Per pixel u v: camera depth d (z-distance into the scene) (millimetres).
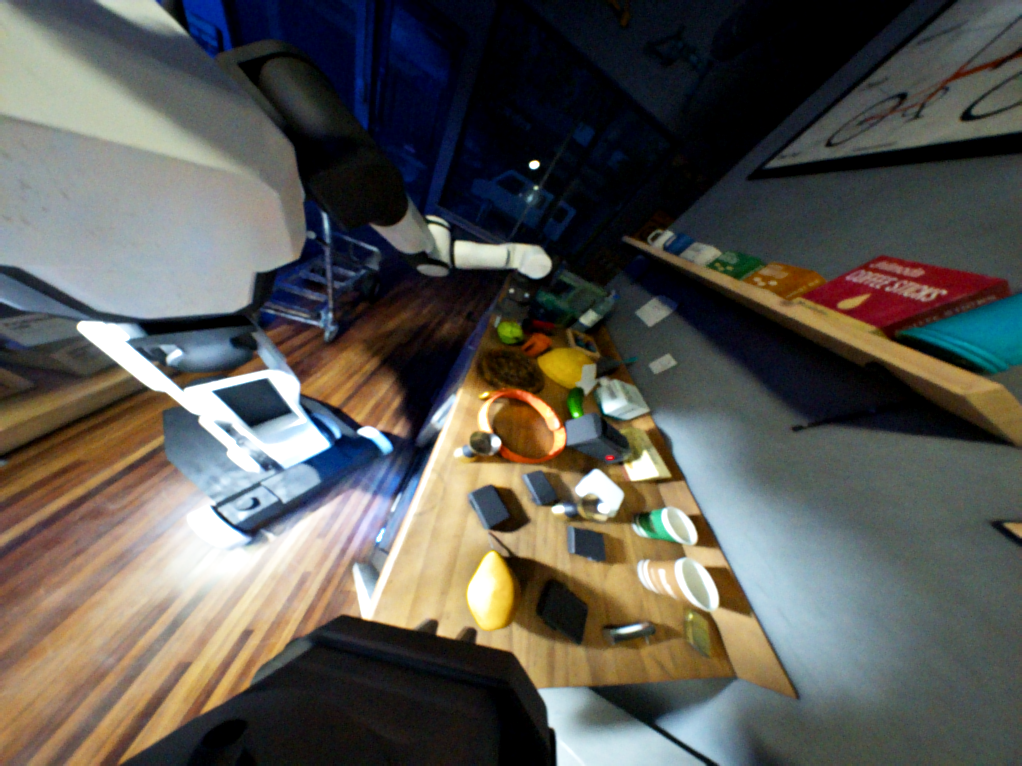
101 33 130
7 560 588
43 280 191
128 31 142
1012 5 495
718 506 494
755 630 371
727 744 348
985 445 302
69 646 551
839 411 419
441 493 361
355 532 915
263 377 469
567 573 360
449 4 2393
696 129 2894
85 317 232
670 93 2696
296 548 818
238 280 268
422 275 2772
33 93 120
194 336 333
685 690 407
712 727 366
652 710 428
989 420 251
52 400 721
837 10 2210
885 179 536
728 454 524
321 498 942
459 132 3155
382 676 84
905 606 294
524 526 382
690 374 700
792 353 519
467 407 508
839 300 391
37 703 499
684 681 413
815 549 369
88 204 156
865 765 269
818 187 658
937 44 578
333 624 109
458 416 480
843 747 283
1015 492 275
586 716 393
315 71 244
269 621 693
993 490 285
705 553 466
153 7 168
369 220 332
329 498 953
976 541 279
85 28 126
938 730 250
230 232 214
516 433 518
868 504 350
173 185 169
